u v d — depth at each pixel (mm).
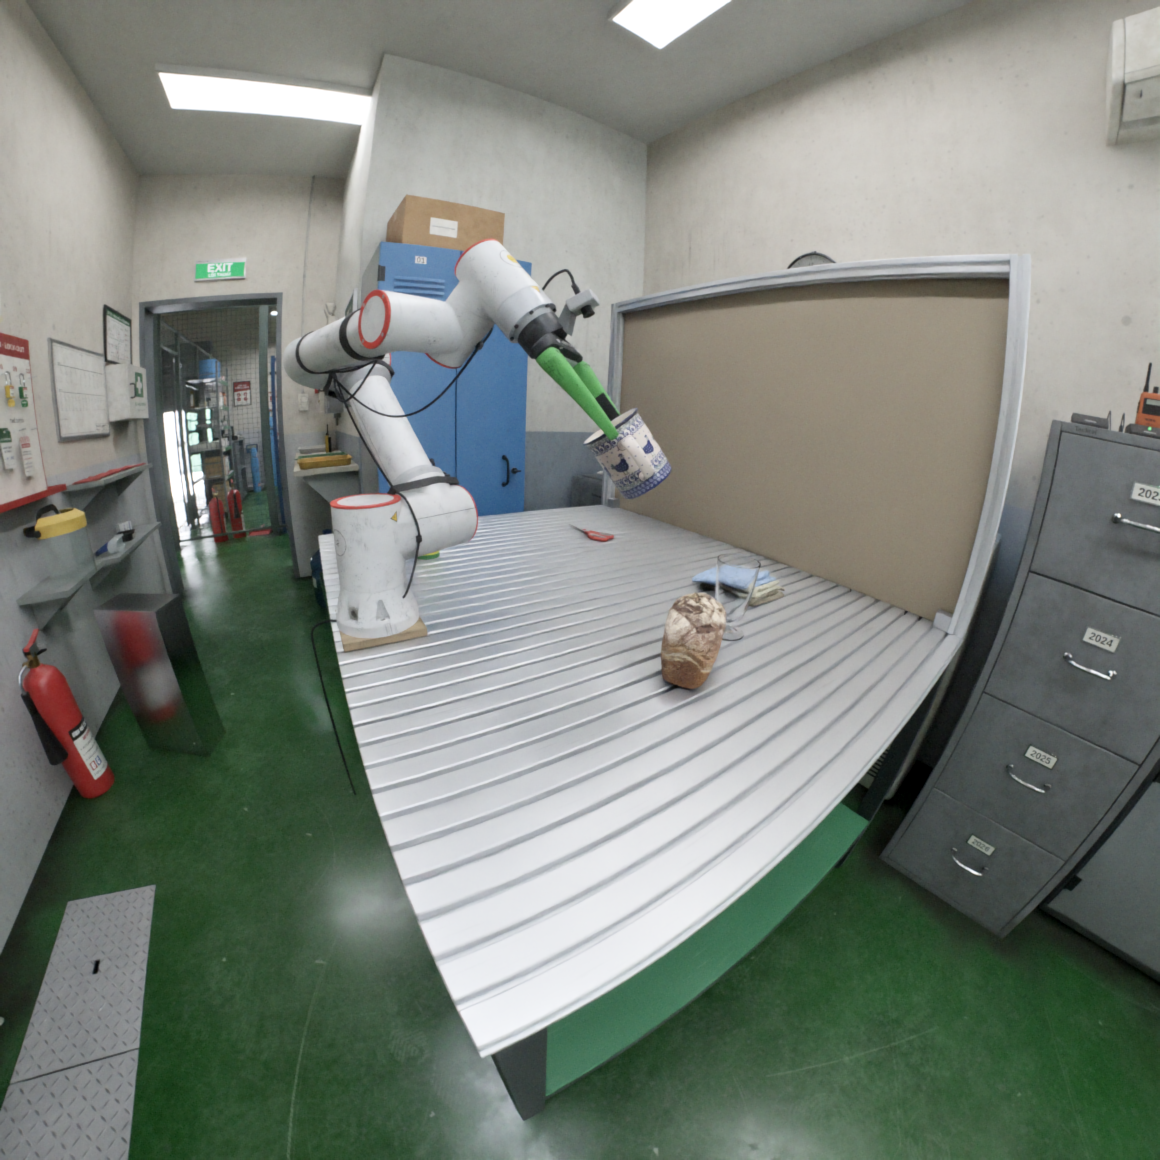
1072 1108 290
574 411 2353
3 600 792
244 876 894
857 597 969
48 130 693
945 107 799
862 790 1317
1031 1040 426
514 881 330
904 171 1018
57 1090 285
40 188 750
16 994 380
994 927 692
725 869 334
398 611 696
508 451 1734
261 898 847
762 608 892
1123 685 506
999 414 615
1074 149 566
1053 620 640
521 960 255
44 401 1030
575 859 349
